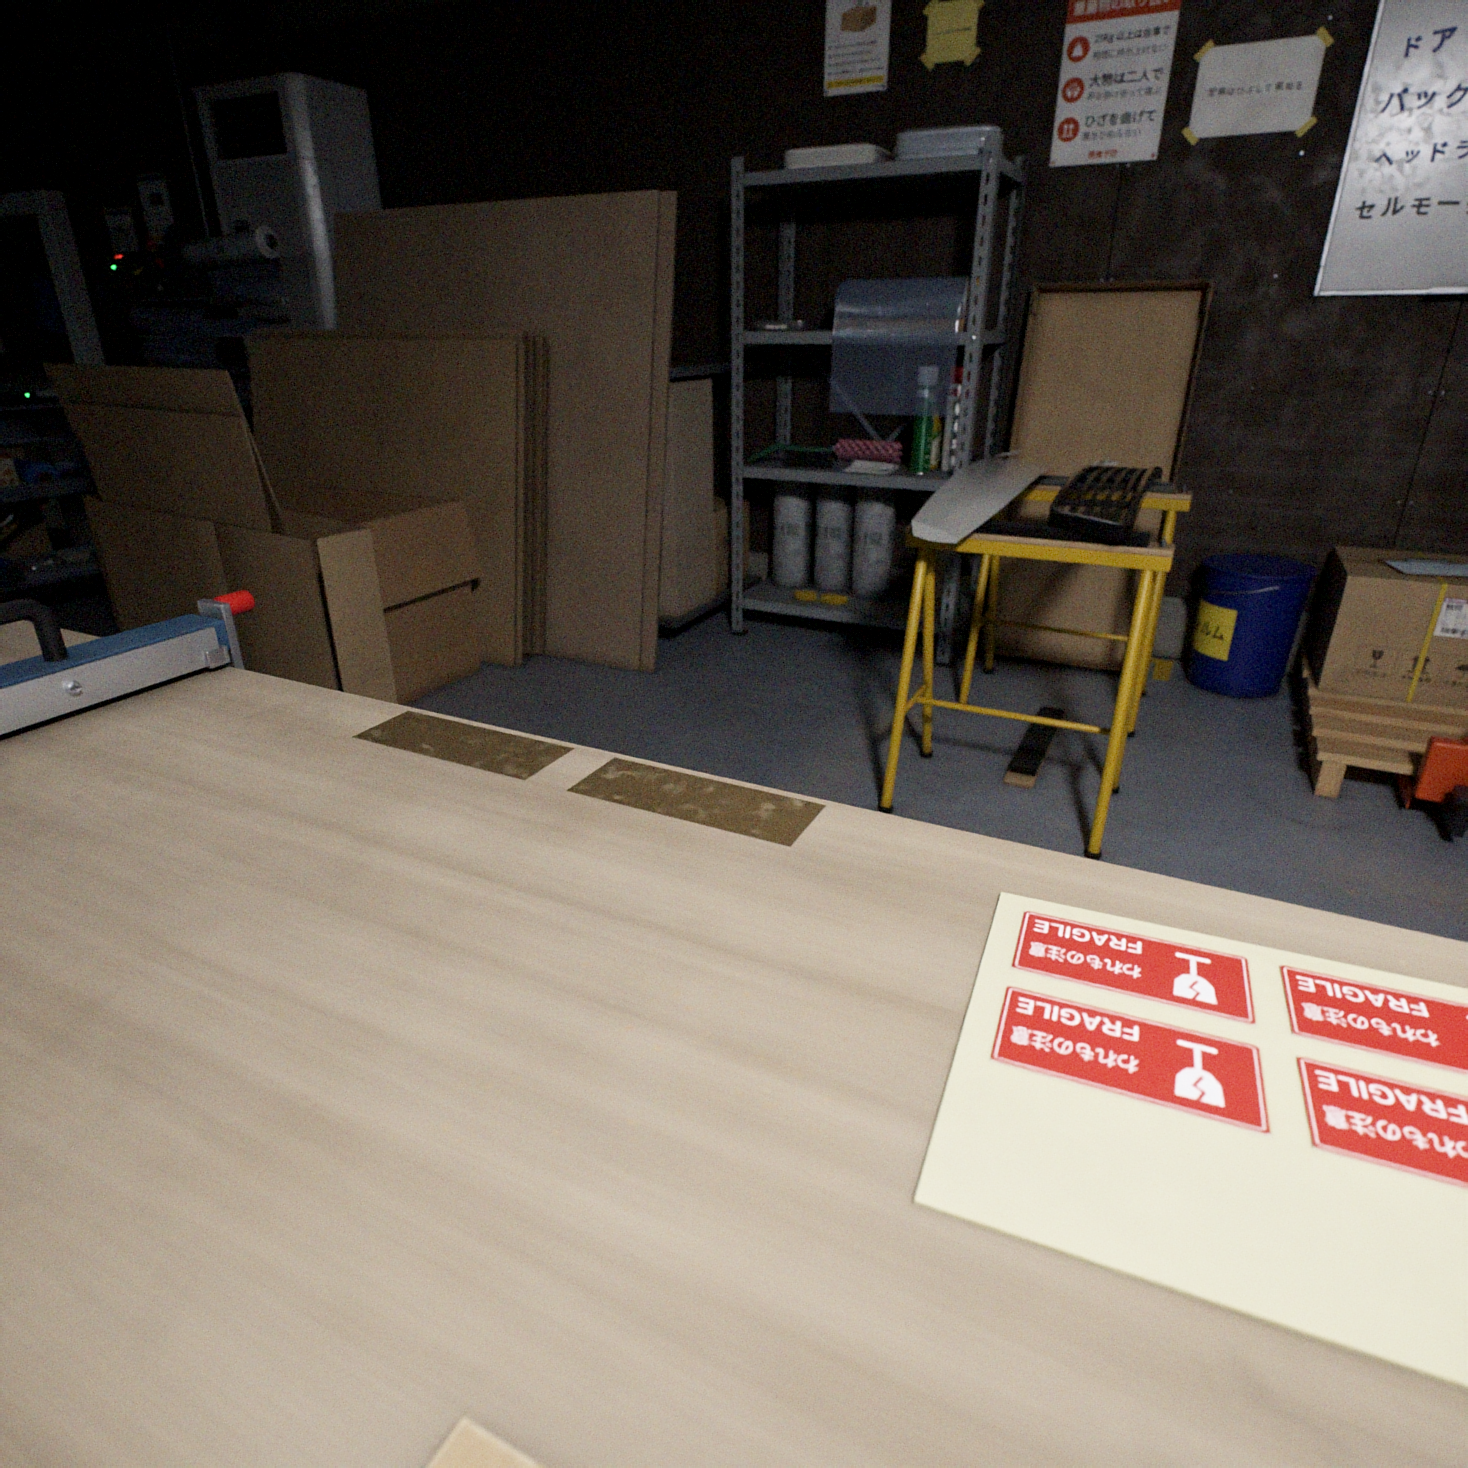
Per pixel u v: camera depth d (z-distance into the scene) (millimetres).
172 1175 296
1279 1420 228
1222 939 404
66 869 462
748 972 387
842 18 2927
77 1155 303
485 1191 290
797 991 376
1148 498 2472
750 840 486
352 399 3179
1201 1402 232
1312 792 2265
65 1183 293
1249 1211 280
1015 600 3192
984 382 3120
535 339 2955
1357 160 2492
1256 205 2631
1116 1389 235
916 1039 351
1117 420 2930
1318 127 2513
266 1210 284
